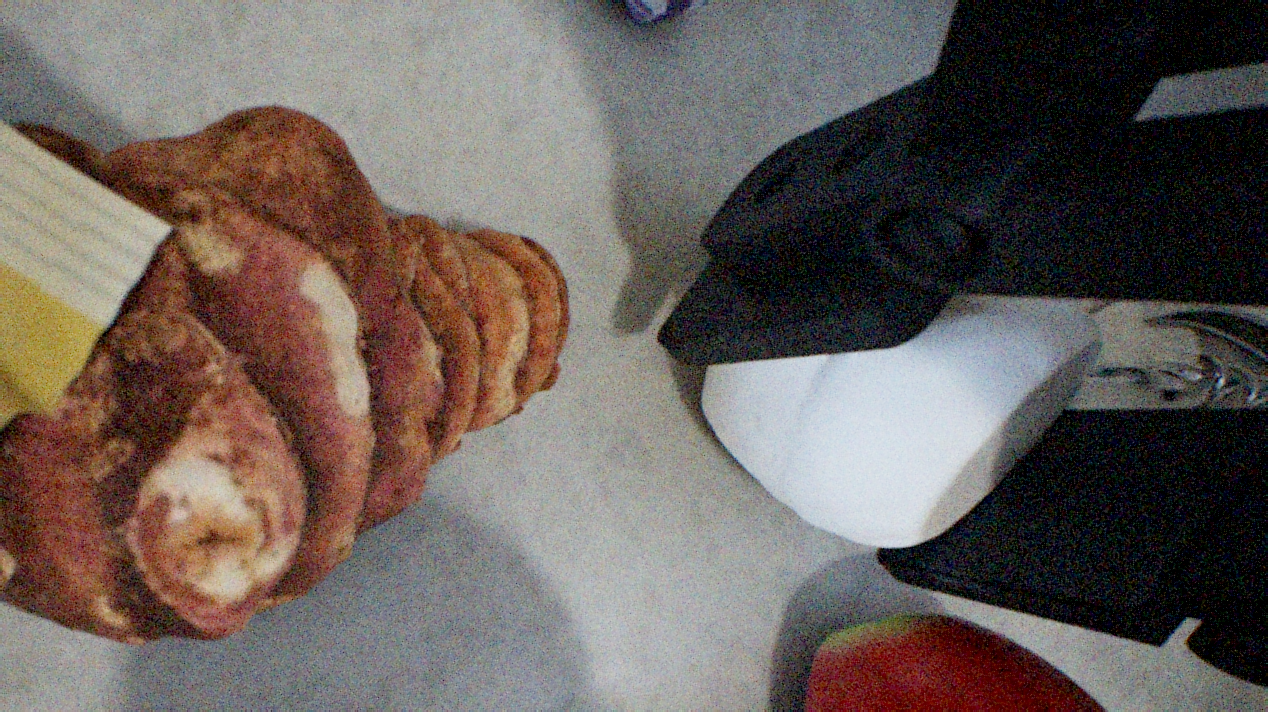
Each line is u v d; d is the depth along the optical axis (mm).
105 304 52
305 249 65
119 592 66
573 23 123
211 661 112
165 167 62
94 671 108
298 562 78
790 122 133
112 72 106
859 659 118
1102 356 136
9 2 103
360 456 72
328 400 68
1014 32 51
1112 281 56
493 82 120
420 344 77
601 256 125
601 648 127
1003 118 57
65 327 52
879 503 99
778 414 105
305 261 65
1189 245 50
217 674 112
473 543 121
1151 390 154
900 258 69
